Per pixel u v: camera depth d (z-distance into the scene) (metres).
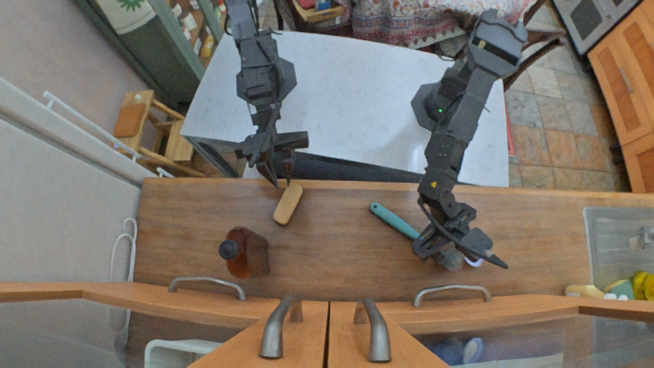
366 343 0.244
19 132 0.317
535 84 1.837
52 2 0.738
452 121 0.450
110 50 1.121
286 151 0.545
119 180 0.586
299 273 0.611
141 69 1.316
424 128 0.836
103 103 1.137
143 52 1.205
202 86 0.883
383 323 0.208
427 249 0.543
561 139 1.711
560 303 0.388
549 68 1.889
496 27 0.420
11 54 0.629
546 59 1.916
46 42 0.758
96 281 0.500
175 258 0.617
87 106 1.034
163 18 1.022
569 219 0.639
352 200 0.654
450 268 0.589
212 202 0.653
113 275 0.557
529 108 1.774
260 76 0.476
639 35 1.272
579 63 1.926
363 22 1.312
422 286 0.602
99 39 1.033
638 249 0.589
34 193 0.353
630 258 0.608
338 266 0.615
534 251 0.618
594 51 1.690
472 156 0.813
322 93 0.868
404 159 0.809
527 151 1.681
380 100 0.862
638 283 0.569
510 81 1.307
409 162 0.806
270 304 0.489
